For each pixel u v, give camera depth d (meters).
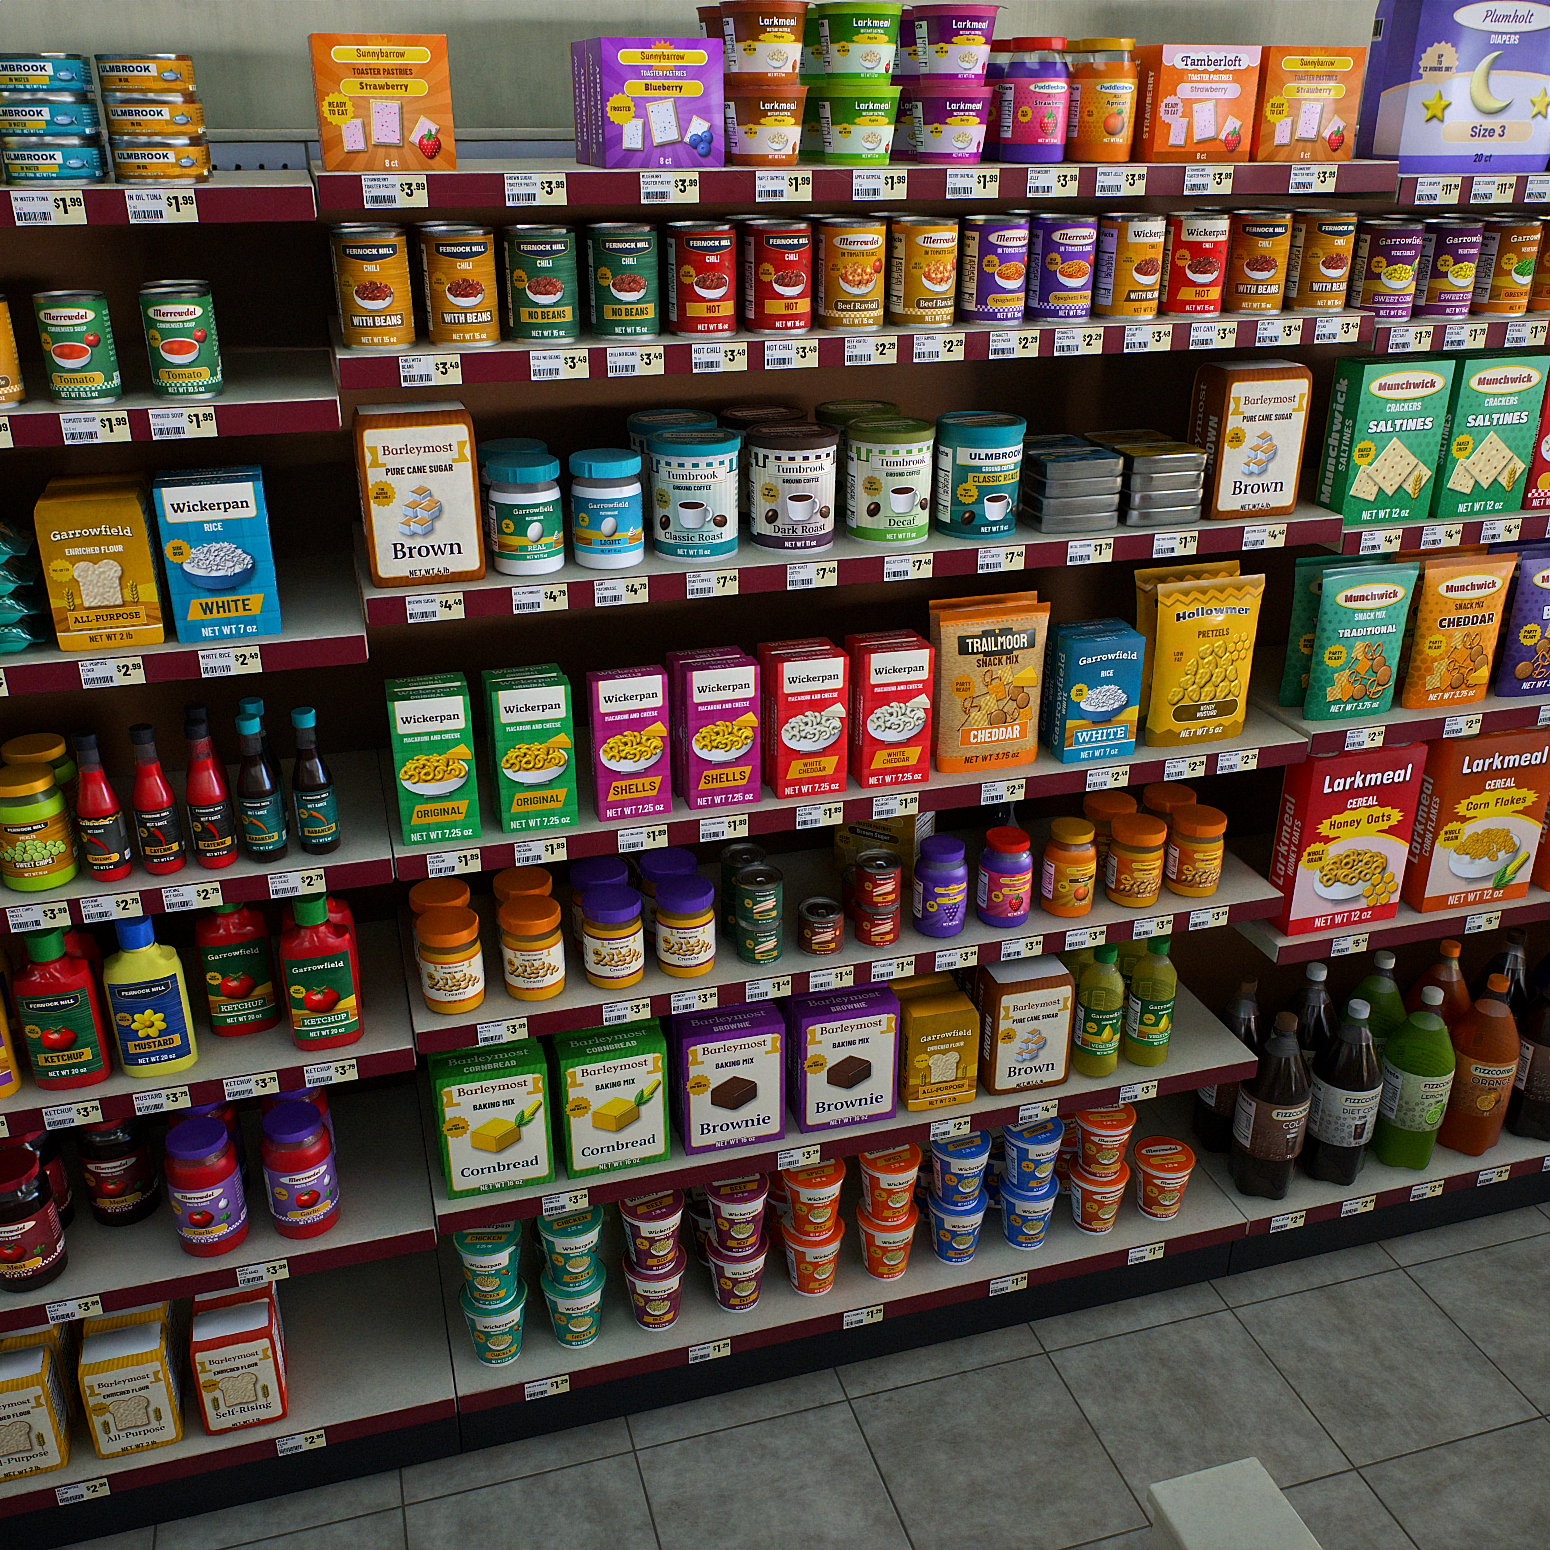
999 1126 2.173
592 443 1.947
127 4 1.672
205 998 1.841
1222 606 1.976
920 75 1.638
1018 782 1.945
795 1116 2.125
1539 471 2.020
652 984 1.936
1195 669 1.989
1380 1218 2.497
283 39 1.728
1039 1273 2.266
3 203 1.373
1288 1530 0.744
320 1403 2.024
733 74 1.569
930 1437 2.148
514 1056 1.945
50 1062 1.738
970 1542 1.992
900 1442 2.140
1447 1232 2.539
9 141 1.383
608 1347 2.116
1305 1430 2.161
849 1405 2.200
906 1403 2.204
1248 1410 2.193
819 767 1.877
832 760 1.878
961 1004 2.123
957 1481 2.080
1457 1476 2.089
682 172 1.531
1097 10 1.981
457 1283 2.230
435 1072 1.913
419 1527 2.011
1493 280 1.900
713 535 1.723
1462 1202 2.543
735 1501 2.049
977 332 1.690
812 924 1.978
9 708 1.868
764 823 1.861
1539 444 2.003
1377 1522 2.021
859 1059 2.078
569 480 1.958
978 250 1.694
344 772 1.953
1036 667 1.928
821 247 1.660
